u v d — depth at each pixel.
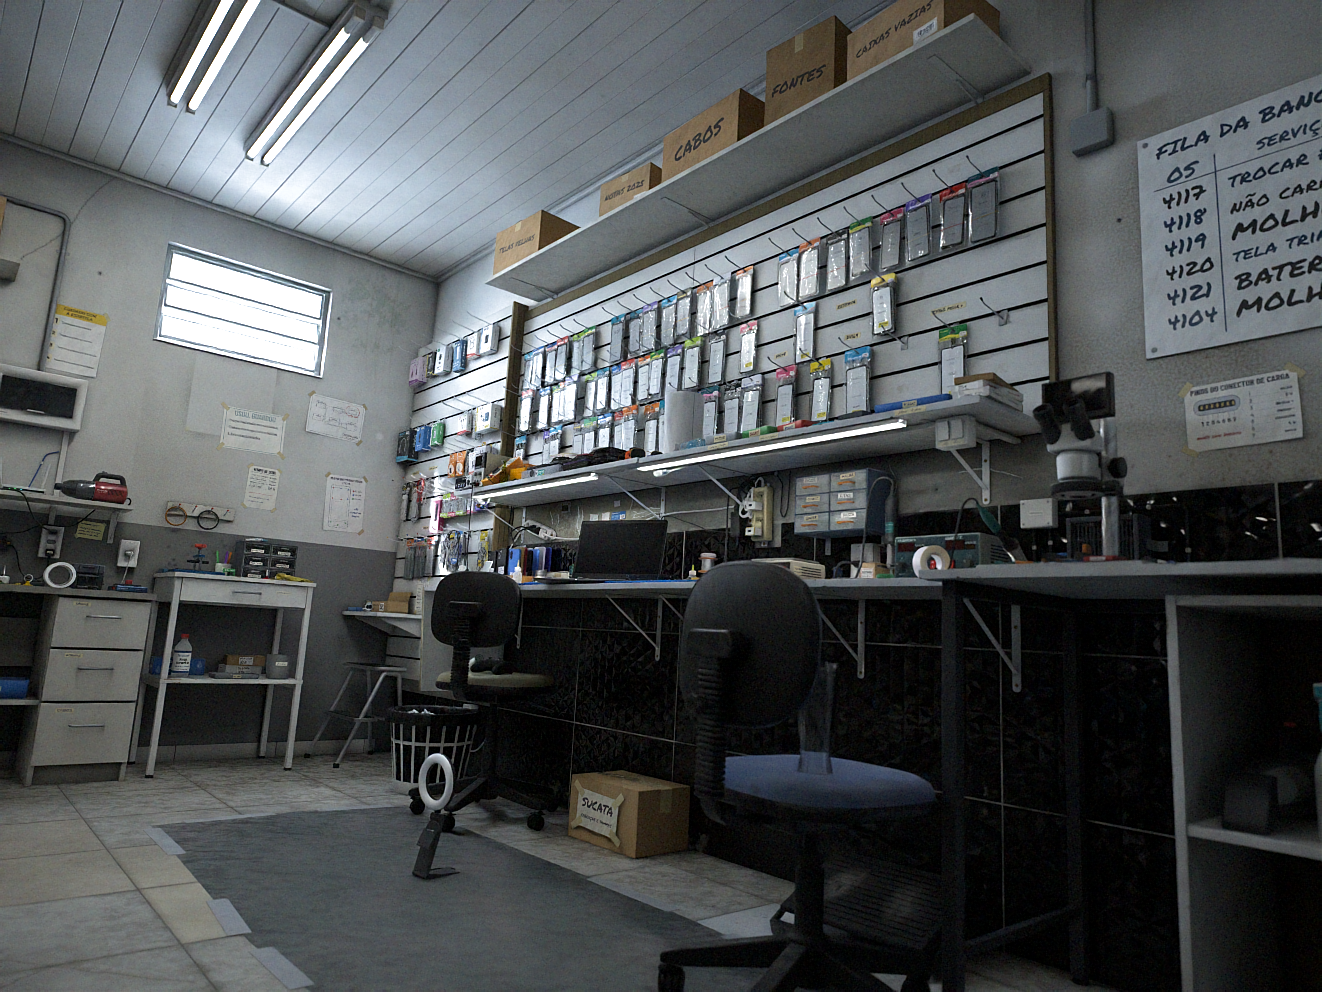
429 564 4.418
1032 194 2.269
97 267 3.980
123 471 3.973
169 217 4.198
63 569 3.790
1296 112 1.844
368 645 4.644
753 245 3.057
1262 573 1.263
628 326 3.557
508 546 4.038
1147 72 2.106
